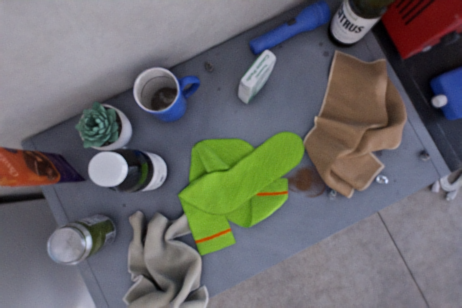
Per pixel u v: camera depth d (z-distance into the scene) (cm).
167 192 55.0
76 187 55.2
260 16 55.0
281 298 140.9
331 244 142.5
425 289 140.8
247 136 55.6
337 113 55.4
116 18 36.9
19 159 41.2
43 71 39.8
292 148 55.2
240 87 48.8
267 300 140.9
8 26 30.3
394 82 56.2
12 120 47.7
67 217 54.9
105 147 49.1
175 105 47.3
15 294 69.6
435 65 56.4
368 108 53.7
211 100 56.2
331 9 57.2
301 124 55.7
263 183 54.1
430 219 143.0
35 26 32.0
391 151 55.3
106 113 48.4
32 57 36.3
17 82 39.4
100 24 36.5
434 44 54.7
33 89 42.6
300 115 55.9
